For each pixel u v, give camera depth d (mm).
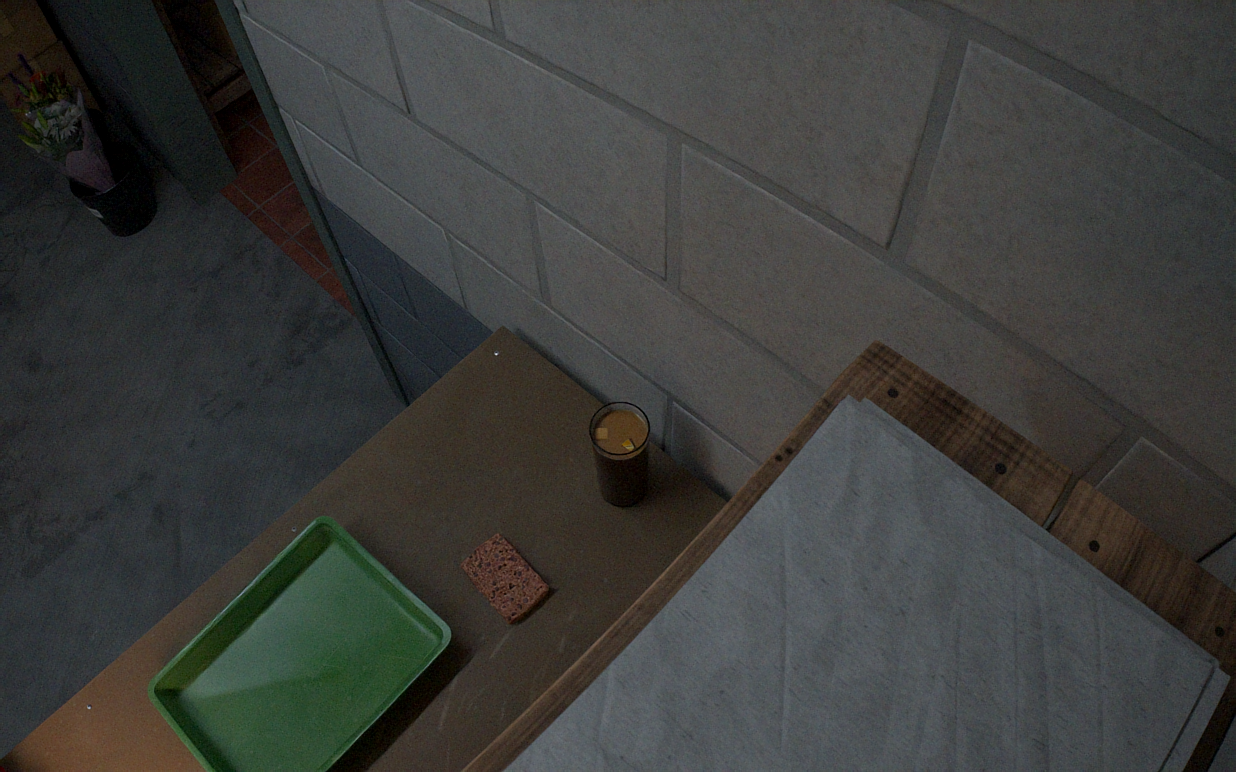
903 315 586
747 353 791
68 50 3105
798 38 499
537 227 962
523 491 1050
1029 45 377
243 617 980
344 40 1019
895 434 390
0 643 1945
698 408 946
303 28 1093
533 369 1151
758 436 880
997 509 362
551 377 1140
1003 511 363
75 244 2775
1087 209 408
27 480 2234
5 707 1840
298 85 1256
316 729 904
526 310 1149
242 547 2037
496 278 1156
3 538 2131
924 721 314
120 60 2279
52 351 2504
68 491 2195
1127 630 314
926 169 488
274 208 2717
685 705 335
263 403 2279
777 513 378
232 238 2665
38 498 2194
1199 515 454
